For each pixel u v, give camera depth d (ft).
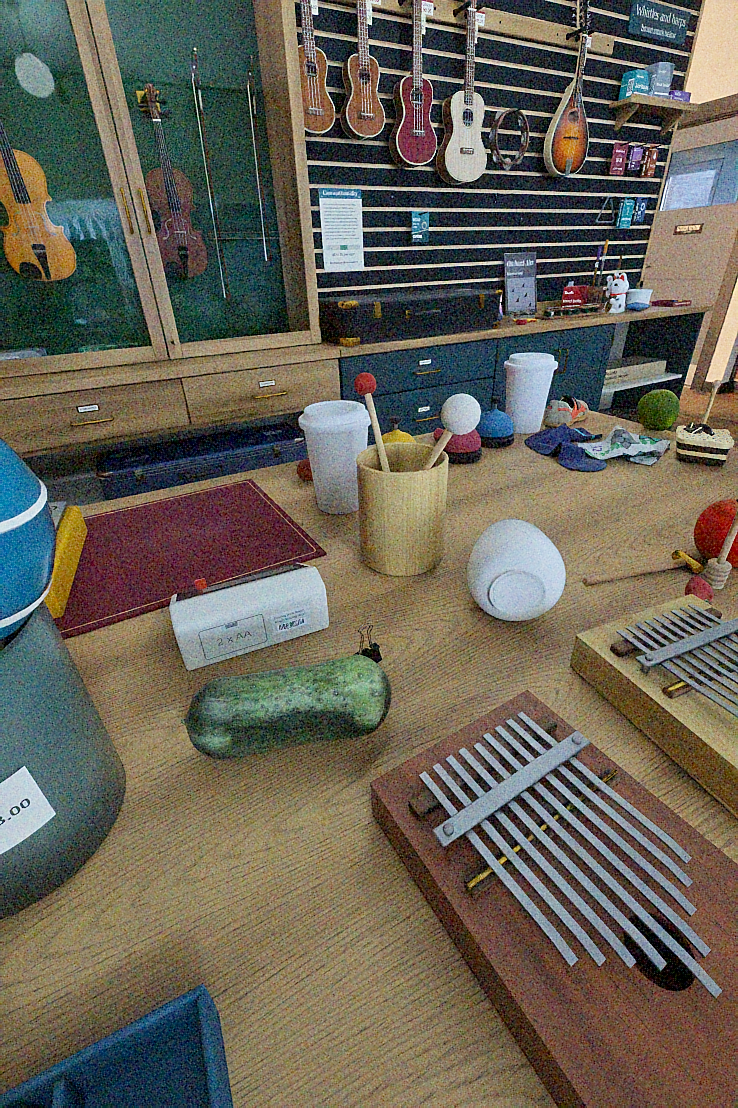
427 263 7.772
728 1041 0.602
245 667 1.353
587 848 0.803
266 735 1.042
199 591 1.436
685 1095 0.564
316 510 2.206
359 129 6.185
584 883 0.728
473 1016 0.712
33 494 0.654
